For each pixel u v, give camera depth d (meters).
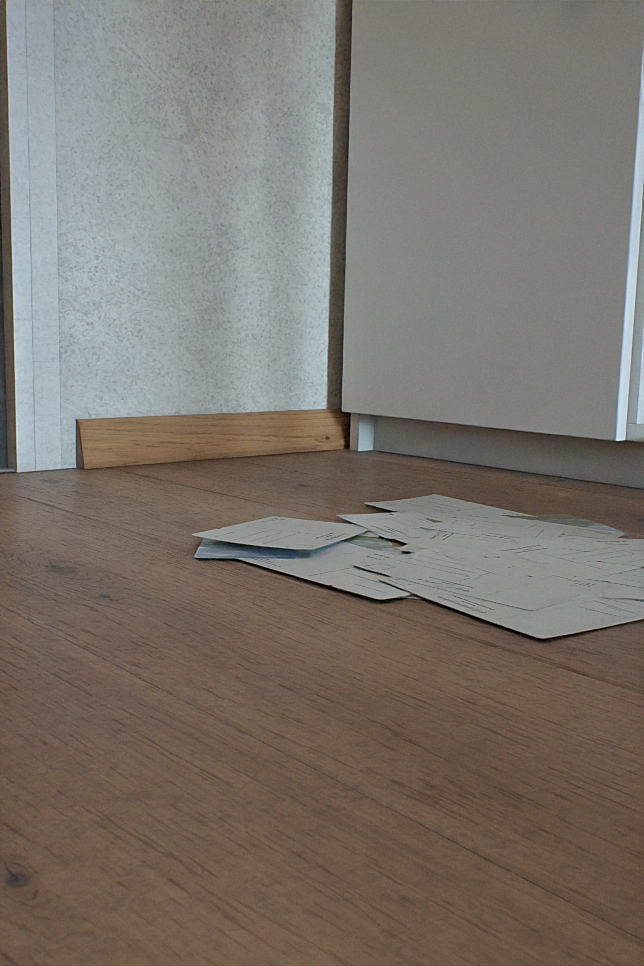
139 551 0.731
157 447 1.224
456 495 1.030
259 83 1.271
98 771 0.364
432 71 1.218
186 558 0.712
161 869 0.298
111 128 1.142
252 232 1.294
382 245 1.307
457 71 1.188
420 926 0.273
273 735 0.401
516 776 0.368
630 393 1.072
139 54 1.153
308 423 1.391
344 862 0.305
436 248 1.237
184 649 0.507
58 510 0.890
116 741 0.391
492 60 1.148
